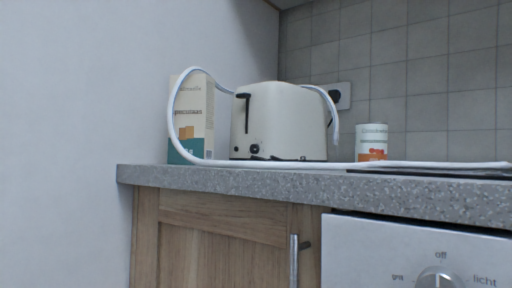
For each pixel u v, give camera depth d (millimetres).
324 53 1078
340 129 1034
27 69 563
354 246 376
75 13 626
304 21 1129
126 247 710
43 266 583
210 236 583
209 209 577
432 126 882
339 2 1055
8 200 542
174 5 814
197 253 601
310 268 454
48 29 589
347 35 1034
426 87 894
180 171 567
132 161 720
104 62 671
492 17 814
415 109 908
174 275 637
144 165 630
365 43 998
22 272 559
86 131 642
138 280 693
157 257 663
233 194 492
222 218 557
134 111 724
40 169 579
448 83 863
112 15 685
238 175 487
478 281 307
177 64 820
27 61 563
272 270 501
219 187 510
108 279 679
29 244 566
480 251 306
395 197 353
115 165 689
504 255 296
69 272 618
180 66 828
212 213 572
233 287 547
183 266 623
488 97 811
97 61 659
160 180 599
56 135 599
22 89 557
